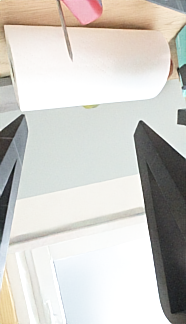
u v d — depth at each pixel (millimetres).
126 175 789
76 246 836
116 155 785
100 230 741
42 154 759
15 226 752
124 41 366
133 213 792
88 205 776
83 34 345
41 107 368
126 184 789
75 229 748
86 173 775
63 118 766
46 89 337
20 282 756
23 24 347
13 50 299
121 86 390
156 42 389
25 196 755
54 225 765
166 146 83
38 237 744
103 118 779
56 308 831
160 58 391
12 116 749
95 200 779
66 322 863
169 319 79
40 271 824
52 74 326
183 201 65
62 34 333
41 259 824
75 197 772
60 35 330
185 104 808
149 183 88
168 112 802
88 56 339
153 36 394
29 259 841
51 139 762
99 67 351
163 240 83
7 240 81
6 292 734
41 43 314
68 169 769
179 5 80
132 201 792
